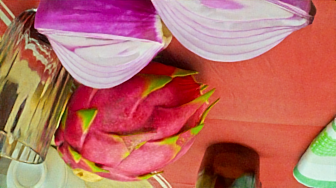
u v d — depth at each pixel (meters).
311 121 0.337
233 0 0.171
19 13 0.294
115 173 0.276
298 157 0.412
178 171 0.543
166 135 0.262
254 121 0.362
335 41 0.239
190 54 0.292
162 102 0.264
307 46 0.251
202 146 0.443
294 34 0.244
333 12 0.217
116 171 0.274
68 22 0.191
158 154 0.264
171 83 0.274
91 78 0.236
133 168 0.269
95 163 0.271
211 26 0.178
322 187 0.396
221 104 0.348
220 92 0.330
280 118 0.346
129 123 0.258
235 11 0.174
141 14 0.199
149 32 0.202
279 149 0.405
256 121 0.361
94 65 0.232
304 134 0.362
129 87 0.260
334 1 0.209
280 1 0.142
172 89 0.271
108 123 0.259
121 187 0.709
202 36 0.181
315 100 0.306
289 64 0.274
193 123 0.285
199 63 0.300
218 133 0.403
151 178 0.605
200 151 0.458
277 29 0.179
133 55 0.221
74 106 0.274
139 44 0.218
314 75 0.277
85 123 0.262
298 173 0.396
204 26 0.178
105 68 0.230
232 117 0.365
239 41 0.183
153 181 0.618
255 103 0.333
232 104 0.344
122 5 0.196
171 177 0.576
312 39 0.244
